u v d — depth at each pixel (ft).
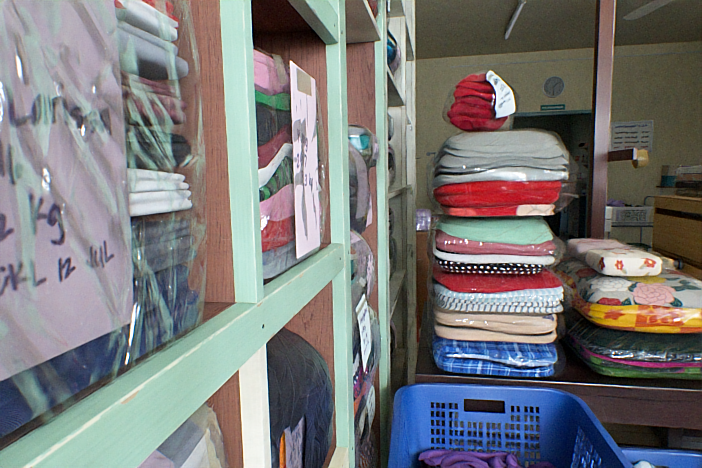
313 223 1.891
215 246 1.270
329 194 2.372
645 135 21.542
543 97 22.168
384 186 4.113
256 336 1.254
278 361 1.798
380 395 4.352
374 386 4.359
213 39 1.201
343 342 2.453
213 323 1.099
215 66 1.209
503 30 18.630
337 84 2.297
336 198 2.367
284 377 1.763
